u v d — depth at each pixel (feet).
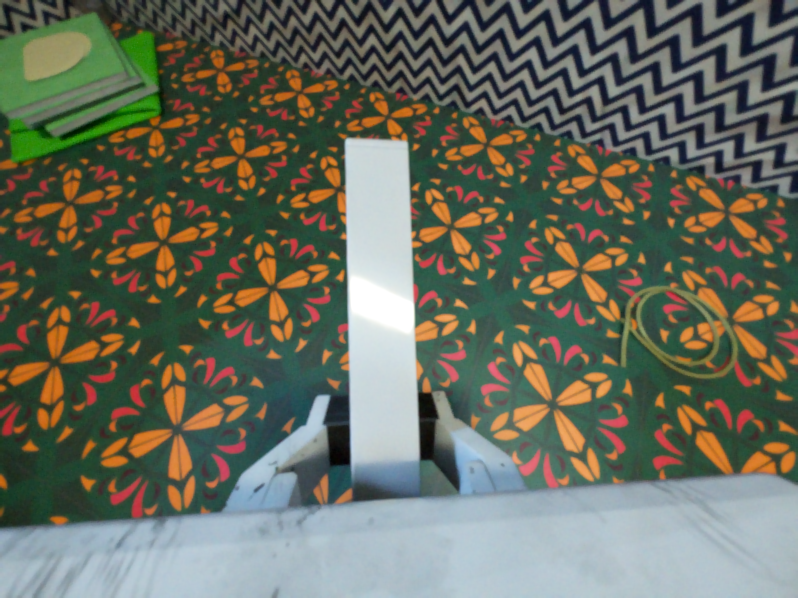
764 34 0.880
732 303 1.029
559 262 1.102
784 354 0.955
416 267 1.096
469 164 1.313
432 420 0.281
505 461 0.227
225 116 1.458
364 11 1.254
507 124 1.421
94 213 1.211
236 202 1.230
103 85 1.319
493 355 0.959
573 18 1.015
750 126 1.077
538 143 1.366
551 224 1.174
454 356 0.958
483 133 1.396
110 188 1.267
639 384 0.919
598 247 1.128
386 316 0.248
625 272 1.083
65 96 1.278
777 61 0.916
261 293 1.056
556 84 1.207
